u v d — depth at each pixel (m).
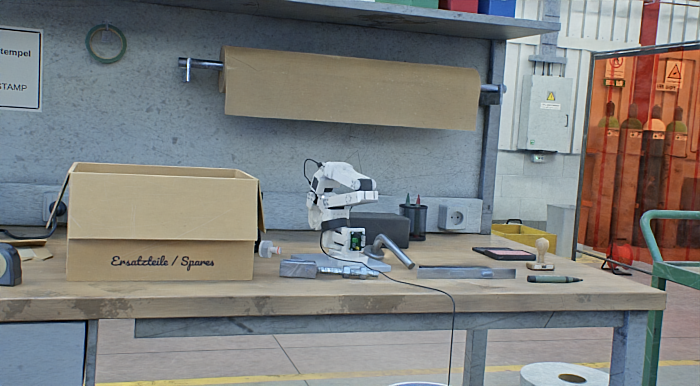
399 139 2.251
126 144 2.021
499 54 2.289
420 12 1.898
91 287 1.343
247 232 1.431
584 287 1.621
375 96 2.042
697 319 5.300
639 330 1.663
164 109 2.041
